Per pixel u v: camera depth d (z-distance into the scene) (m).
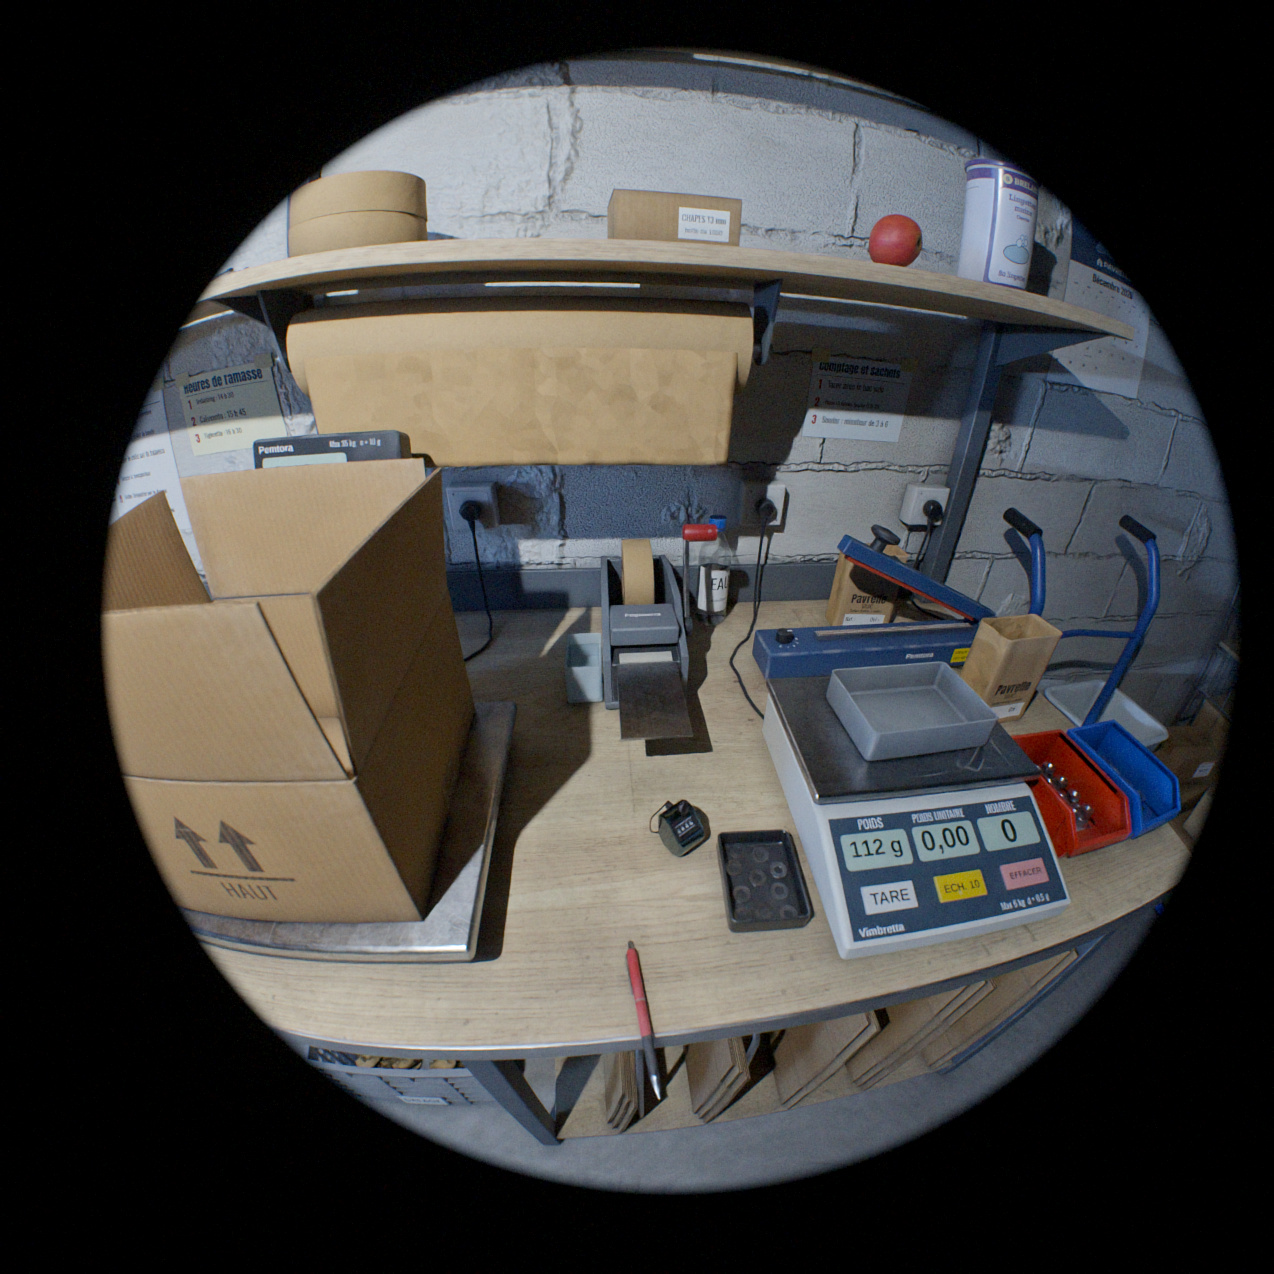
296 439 0.538
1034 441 1.013
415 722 0.450
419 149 0.631
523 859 0.554
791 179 0.725
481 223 0.707
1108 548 1.191
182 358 0.709
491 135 0.640
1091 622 1.318
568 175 0.689
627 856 0.564
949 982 0.446
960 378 0.927
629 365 0.622
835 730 0.597
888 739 0.536
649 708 0.650
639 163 0.692
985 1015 0.824
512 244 0.482
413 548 0.434
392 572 0.385
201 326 0.691
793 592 1.112
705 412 0.666
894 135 0.693
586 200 0.711
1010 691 0.741
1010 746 0.576
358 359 0.571
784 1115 0.944
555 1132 0.840
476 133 0.635
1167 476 1.100
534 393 0.625
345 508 0.516
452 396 0.612
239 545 0.512
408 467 0.509
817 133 0.689
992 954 0.461
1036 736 0.647
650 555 0.847
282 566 0.532
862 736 0.556
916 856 0.496
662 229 0.559
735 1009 0.425
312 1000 0.394
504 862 0.549
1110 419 1.004
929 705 0.636
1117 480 1.089
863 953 0.452
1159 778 0.590
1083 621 1.311
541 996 0.428
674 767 0.684
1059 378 0.943
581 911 0.504
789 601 1.121
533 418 0.641
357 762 0.330
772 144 0.694
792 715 0.618
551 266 0.548
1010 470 1.043
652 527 1.008
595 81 0.616
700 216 0.557
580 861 0.556
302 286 0.555
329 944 0.393
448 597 0.575
